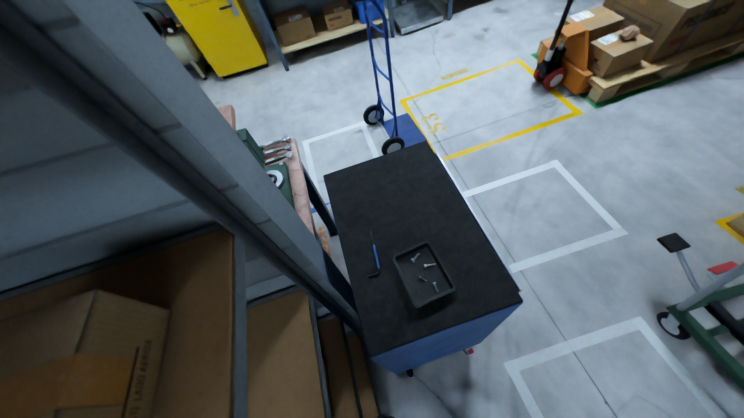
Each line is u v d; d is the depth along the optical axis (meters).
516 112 2.446
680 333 1.412
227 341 0.433
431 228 0.937
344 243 0.956
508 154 2.222
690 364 1.415
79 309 0.363
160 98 0.376
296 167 1.305
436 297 0.794
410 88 2.839
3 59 0.267
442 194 1.002
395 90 2.859
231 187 0.514
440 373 1.523
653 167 1.982
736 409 1.322
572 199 1.942
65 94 0.309
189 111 0.436
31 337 0.353
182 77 0.455
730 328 1.327
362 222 0.989
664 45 2.202
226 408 0.388
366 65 3.166
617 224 1.808
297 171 1.291
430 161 1.090
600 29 2.333
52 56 0.302
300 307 0.852
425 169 1.073
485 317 0.807
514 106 2.487
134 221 0.510
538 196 1.991
